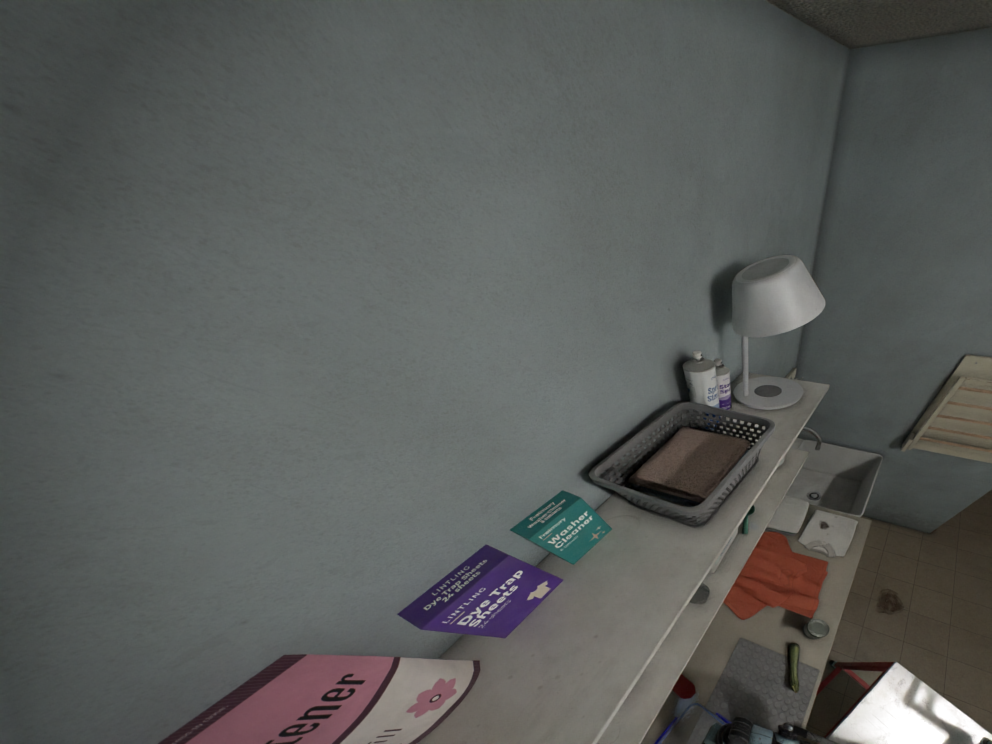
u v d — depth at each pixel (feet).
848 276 3.777
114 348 0.588
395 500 1.074
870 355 4.501
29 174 0.485
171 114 0.551
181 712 0.848
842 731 3.052
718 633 3.830
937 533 7.770
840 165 3.023
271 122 0.629
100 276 0.554
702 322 2.246
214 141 0.590
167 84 0.539
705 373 2.073
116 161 0.530
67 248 0.525
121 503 0.656
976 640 6.084
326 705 0.947
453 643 1.520
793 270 1.859
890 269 3.567
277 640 0.957
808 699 3.325
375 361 0.895
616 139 1.219
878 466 5.797
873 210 3.205
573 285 1.308
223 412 0.716
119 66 0.506
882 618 6.447
